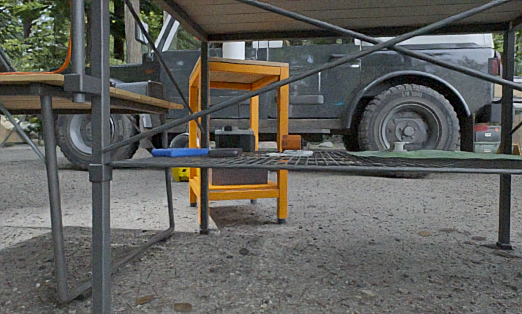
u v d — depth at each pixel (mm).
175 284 746
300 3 852
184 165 544
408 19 960
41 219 1320
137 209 1514
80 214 1411
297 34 1067
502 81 471
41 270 821
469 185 2372
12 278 776
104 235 568
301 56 2968
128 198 1783
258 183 1316
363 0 830
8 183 2338
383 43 482
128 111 1129
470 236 1130
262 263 874
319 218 1369
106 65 568
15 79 592
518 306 662
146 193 1946
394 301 674
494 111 2661
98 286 569
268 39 1086
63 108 1165
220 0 837
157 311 630
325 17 951
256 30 1072
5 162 4227
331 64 493
